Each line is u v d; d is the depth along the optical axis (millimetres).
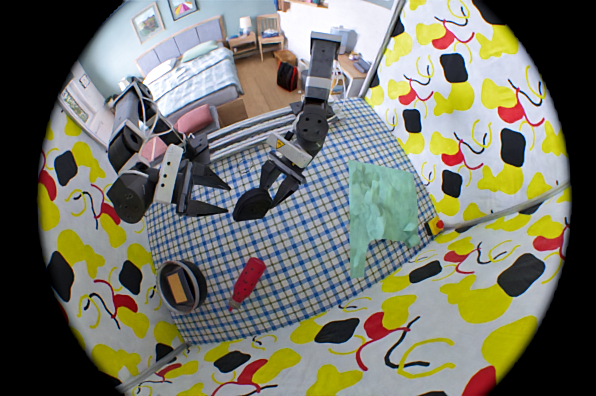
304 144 301
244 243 551
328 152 681
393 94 614
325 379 174
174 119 1153
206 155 604
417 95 493
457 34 148
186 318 432
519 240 132
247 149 662
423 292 311
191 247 526
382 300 397
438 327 168
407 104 570
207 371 222
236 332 444
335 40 259
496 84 142
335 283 530
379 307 368
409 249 579
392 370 135
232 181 616
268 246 554
